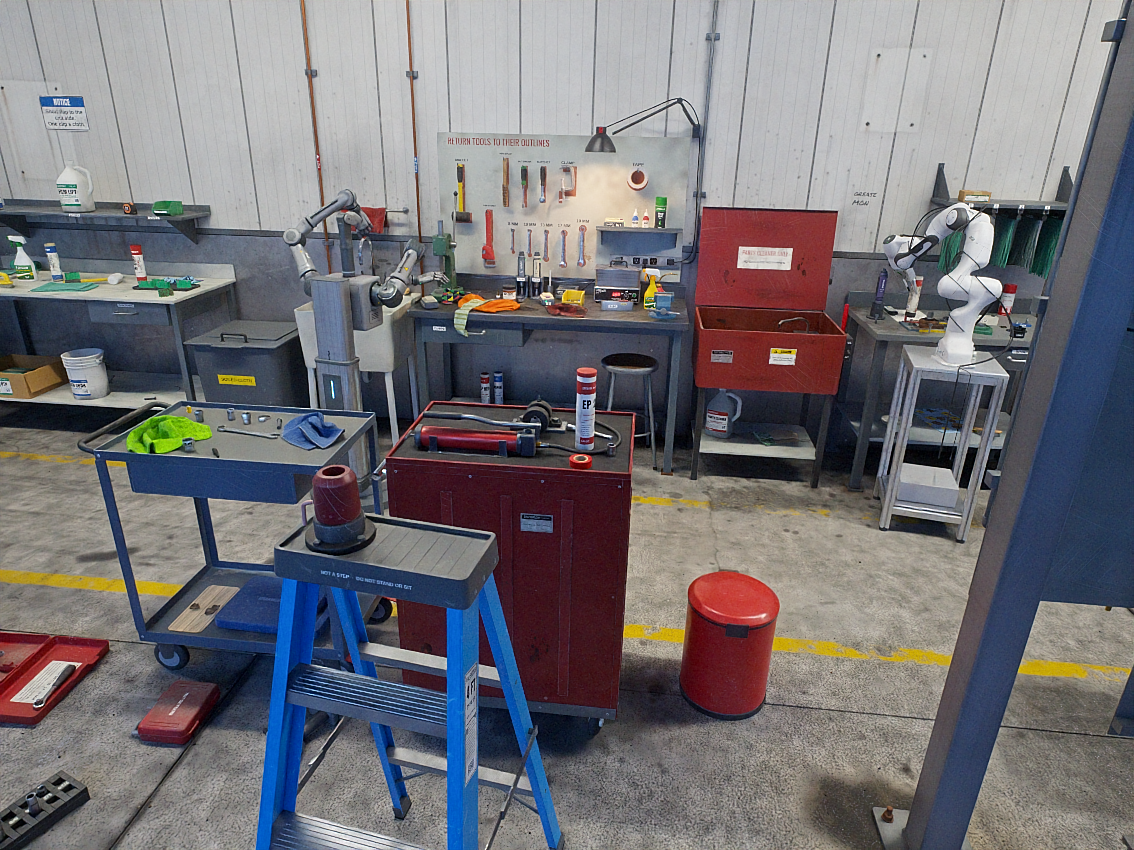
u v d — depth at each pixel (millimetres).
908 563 3314
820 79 3827
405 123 4145
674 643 2759
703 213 4091
